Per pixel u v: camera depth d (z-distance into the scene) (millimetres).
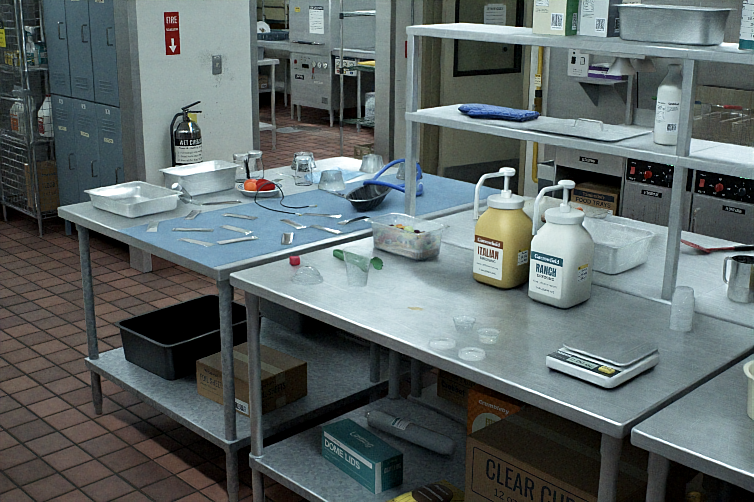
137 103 5587
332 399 3641
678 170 2710
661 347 2471
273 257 3201
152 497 3423
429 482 3048
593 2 2959
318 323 4315
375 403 3589
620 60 5302
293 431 3921
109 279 5741
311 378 3821
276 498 3429
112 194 3875
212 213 3716
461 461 3178
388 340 2536
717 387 2239
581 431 2749
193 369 3843
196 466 3638
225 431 3312
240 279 2973
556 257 2693
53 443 3792
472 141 7590
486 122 3219
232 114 6087
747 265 2769
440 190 4126
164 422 3981
